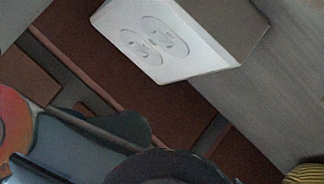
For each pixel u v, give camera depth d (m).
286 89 0.342
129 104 0.428
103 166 0.085
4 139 0.087
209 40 0.275
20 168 0.085
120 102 0.425
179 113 0.447
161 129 0.439
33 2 0.231
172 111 0.444
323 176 0.367
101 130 0.094
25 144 0.086
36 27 0.398
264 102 0.379
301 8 0.263
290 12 0.272
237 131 0.471
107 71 0.421
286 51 0.305
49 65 0.406
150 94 0.436
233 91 0.397
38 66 0.399
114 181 0.079
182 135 0.447
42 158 0.086
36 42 0.402
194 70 0.314
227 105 0.426
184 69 0.322
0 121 0.088
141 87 0.433
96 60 0.418
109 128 0.155
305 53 0.294
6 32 0.227
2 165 0.086
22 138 0.087
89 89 0.419
